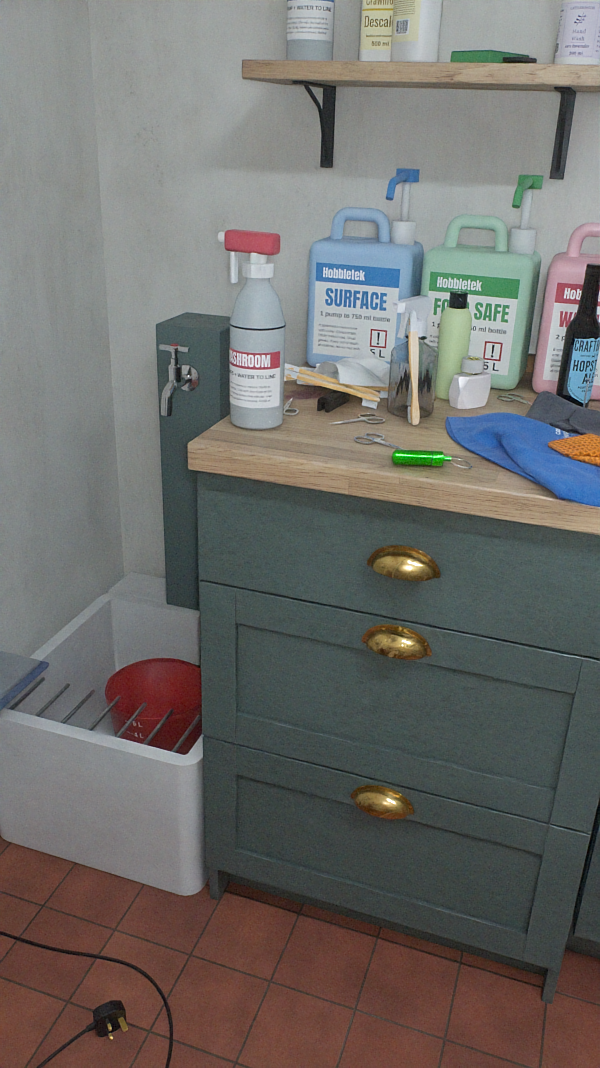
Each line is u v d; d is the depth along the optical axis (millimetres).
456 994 1461
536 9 1416
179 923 1571
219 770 1458
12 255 1555
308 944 1540
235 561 1280
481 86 1381
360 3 1495
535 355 1616
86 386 1857
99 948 1518
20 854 1705
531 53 1442
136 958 1503
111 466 2014
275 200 1675
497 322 1447
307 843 1470
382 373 1475
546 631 1161
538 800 1273
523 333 1450
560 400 1329
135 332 1886
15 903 1599
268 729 1388
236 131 1648
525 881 1350
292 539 1234
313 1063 1345
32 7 1497
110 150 1743
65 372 1774
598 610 1126
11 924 1557
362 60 1424
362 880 1462
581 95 1443
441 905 1427
